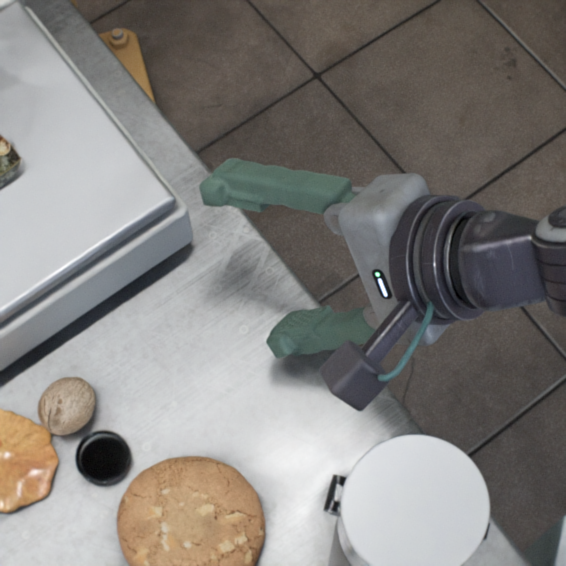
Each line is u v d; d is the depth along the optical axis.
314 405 0.778
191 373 0.786
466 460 0.564
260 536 0.731
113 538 0.745
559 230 0.567
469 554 0.547
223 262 0.816
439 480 0.561
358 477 0.561
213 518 0.729
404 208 0.630
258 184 0.680
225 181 0.696
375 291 0.652
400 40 1.871
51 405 0.746
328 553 0.742
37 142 0.762
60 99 0.774
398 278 0.622
